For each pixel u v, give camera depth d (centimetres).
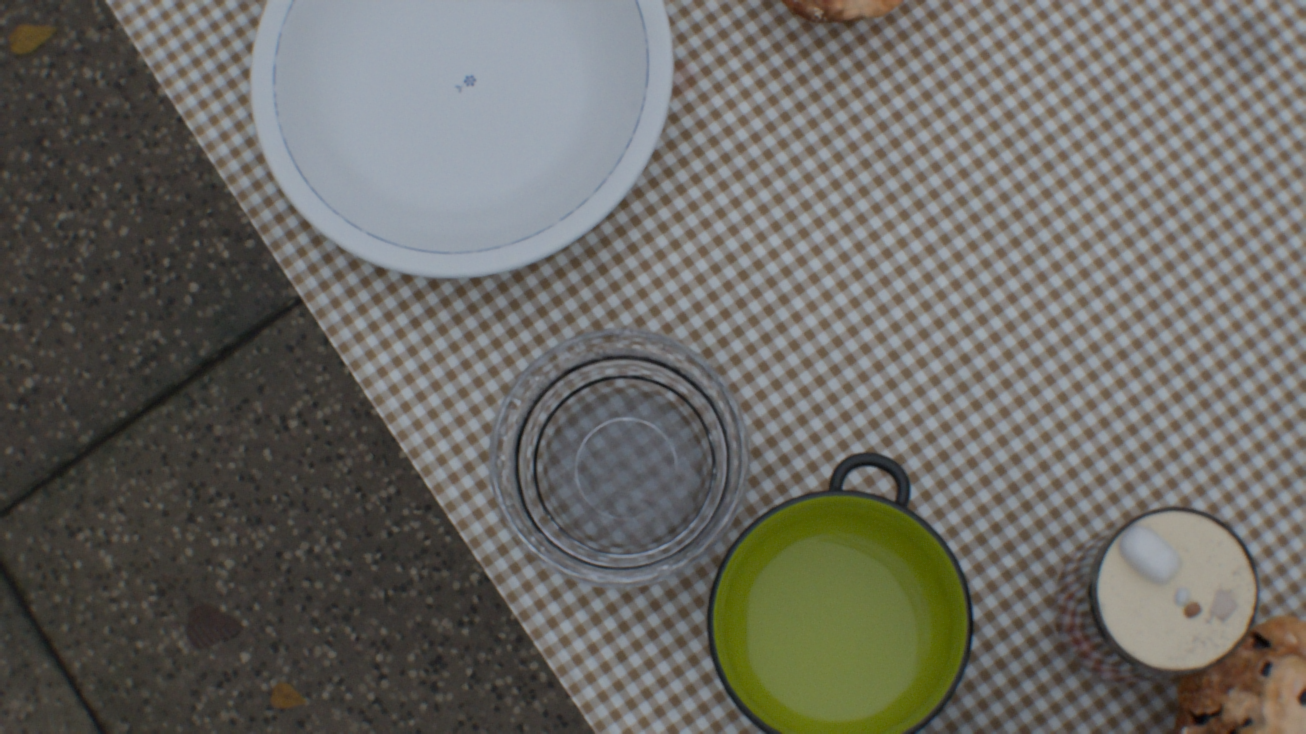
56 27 185.8
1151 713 96.3
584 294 101.8
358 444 176.9
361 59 103.4
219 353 179.6
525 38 103.1
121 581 176.3
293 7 101.4
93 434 178.8
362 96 103.1
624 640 98.7
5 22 186.3
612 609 99.0
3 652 176.0
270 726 173.2
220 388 178.7
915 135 102.0
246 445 177.6
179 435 178.2
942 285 100.6
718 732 97.6
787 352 100.5
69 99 184.5
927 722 89.8
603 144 100.5
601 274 101.9
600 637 98.8
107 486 177.9
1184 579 83.1
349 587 174.8
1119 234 100.4
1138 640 82.8
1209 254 99.9
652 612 98.8
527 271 102.2
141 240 181.6
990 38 102.6
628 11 100.6
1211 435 98.3
